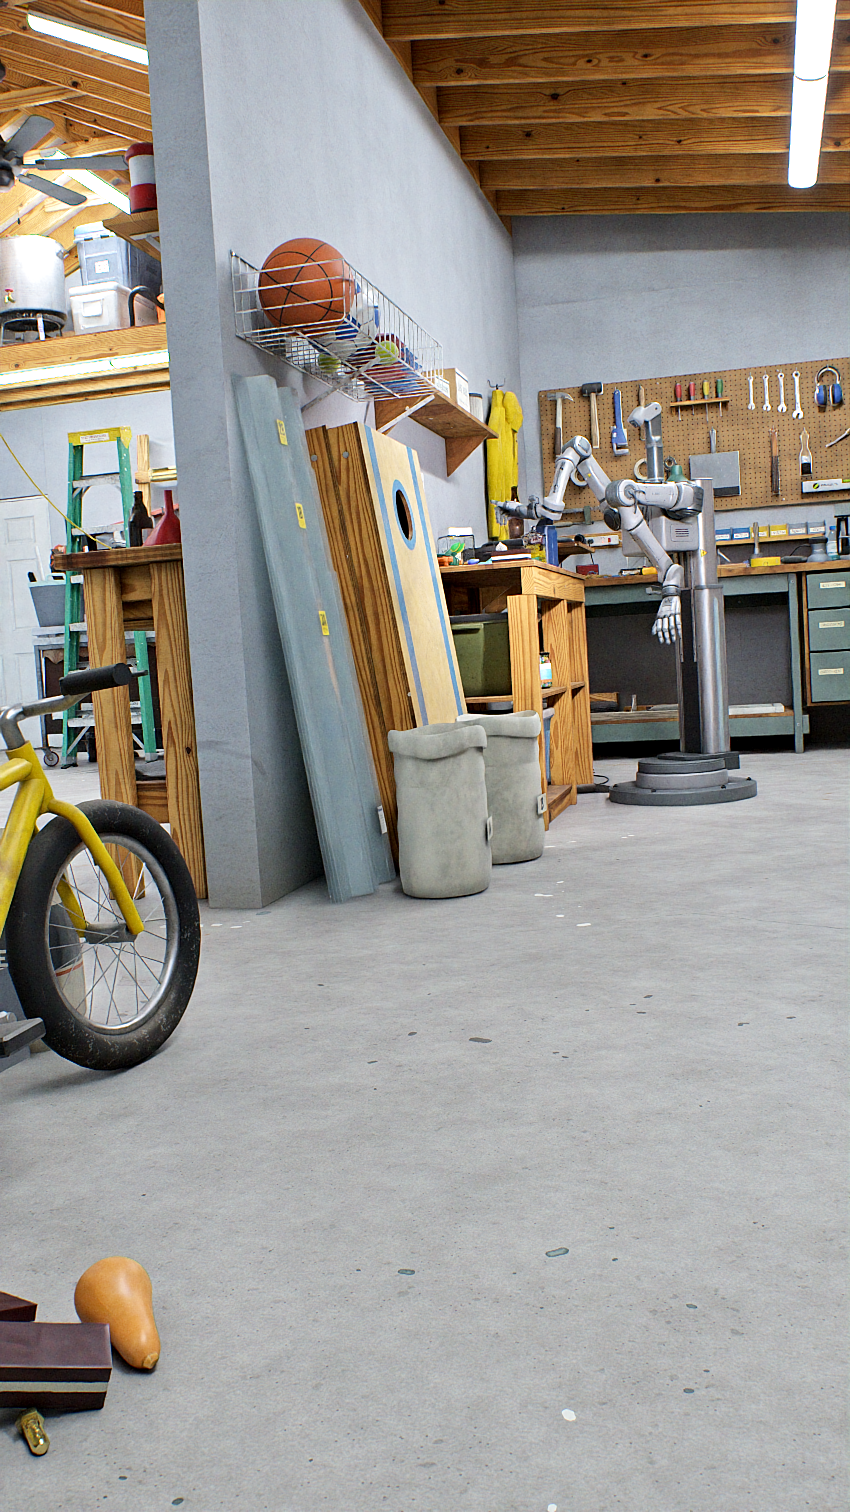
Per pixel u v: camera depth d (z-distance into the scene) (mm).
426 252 5007
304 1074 1848
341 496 3471
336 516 3479
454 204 5529
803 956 2332
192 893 2083
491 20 4419
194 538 3086
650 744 6919
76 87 6994
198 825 3281
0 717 1800
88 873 3836
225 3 3126
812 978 2181
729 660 6775
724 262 6602
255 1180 1478
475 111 5260
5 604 10535
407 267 4716
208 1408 1023
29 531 10422
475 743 3114
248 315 3196
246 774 3105
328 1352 1097
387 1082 1791
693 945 2471
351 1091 1763
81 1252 1317
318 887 3360
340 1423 992
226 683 3098
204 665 3108
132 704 8273
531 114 5203
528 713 3689
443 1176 1456
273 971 2478
